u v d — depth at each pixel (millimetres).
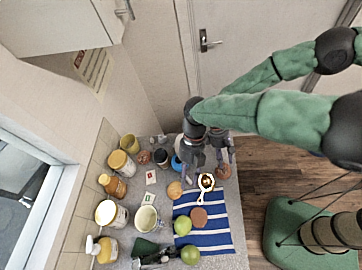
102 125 845
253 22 1073
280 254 1237
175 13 970
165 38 1081
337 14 1035
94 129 801
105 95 899
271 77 510
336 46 419
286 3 994
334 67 438
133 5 949
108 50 950
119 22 458
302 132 264
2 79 469
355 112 225
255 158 1769
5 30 441
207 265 668
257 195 1604
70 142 665
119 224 742
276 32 1116
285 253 1235
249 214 1543
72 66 695
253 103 318
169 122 1761
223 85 1463
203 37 1142
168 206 793
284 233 1289
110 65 959
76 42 455
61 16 408
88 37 443
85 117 749
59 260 591
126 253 733
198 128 534
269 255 1291
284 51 486
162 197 816
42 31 437
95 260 742
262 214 1527
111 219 680
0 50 469
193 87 1367
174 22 1007
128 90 1153
